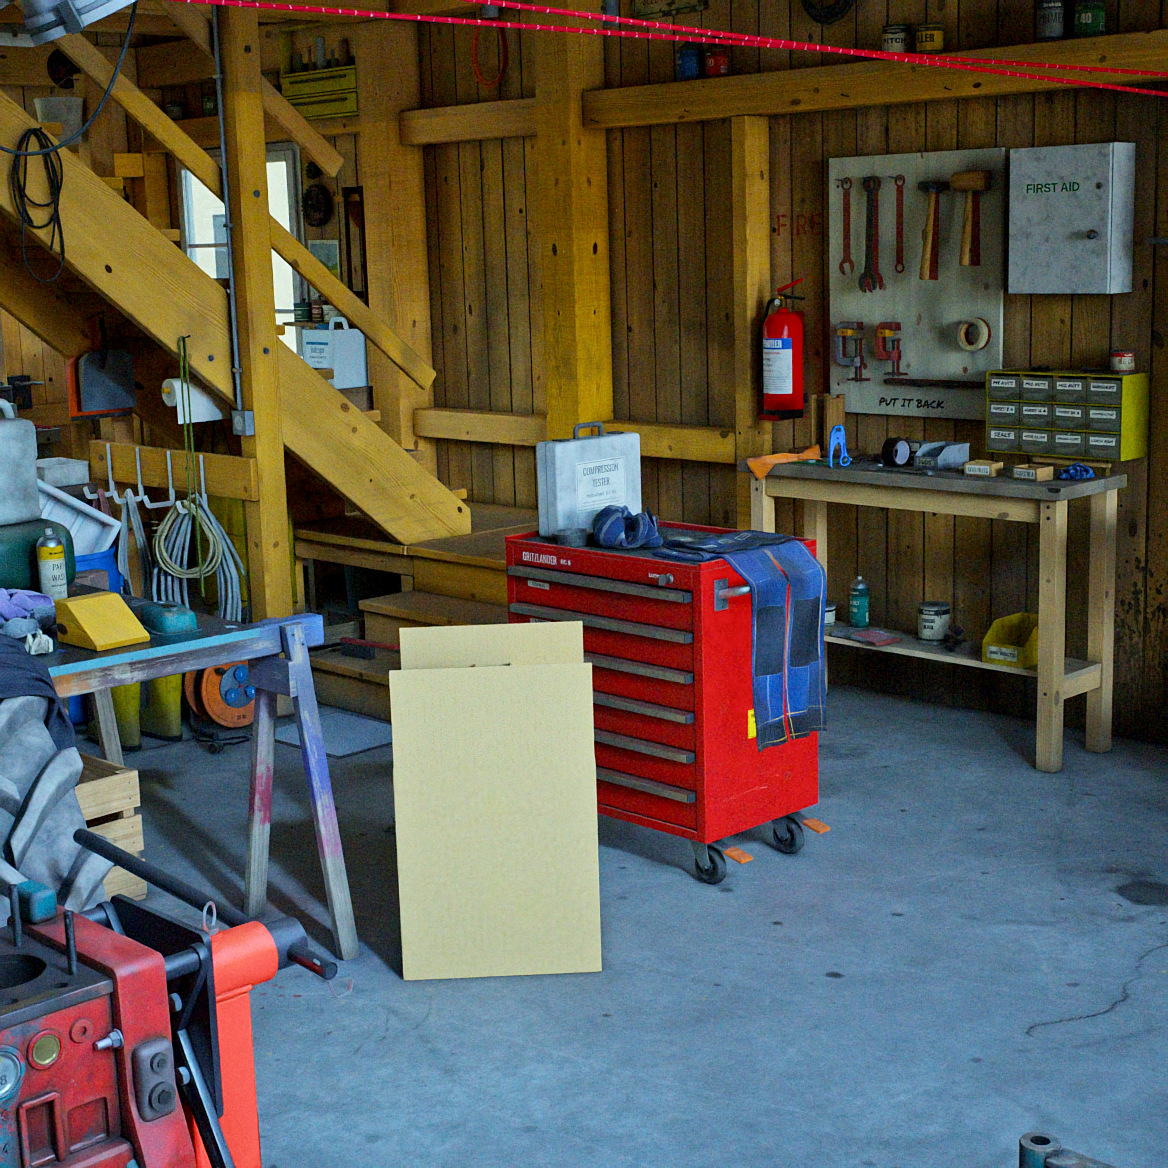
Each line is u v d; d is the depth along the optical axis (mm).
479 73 7822
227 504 7401
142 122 6190
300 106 8467
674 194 7183
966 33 6148
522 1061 3857
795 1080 3734
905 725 6354
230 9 6234
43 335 6920
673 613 4733
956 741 6139
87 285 6821
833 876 4899
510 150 7811
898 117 6391
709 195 7056
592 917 4289
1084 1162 2926
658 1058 3852
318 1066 3863
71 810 2680
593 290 7437
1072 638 6203
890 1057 3824
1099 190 5720
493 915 4276
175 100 9553
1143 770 5755
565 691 4187
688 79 6897
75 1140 1931
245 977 2136
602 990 4207
